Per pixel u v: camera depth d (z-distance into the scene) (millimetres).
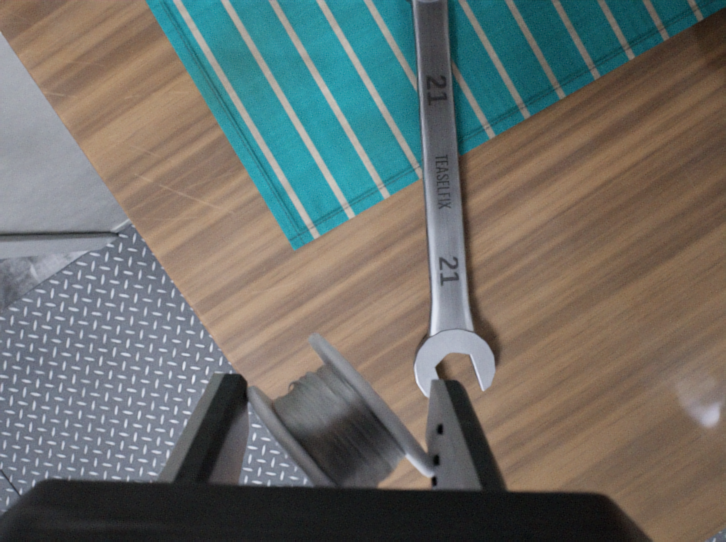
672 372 351
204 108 334
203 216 338
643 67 337
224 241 339
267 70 329
